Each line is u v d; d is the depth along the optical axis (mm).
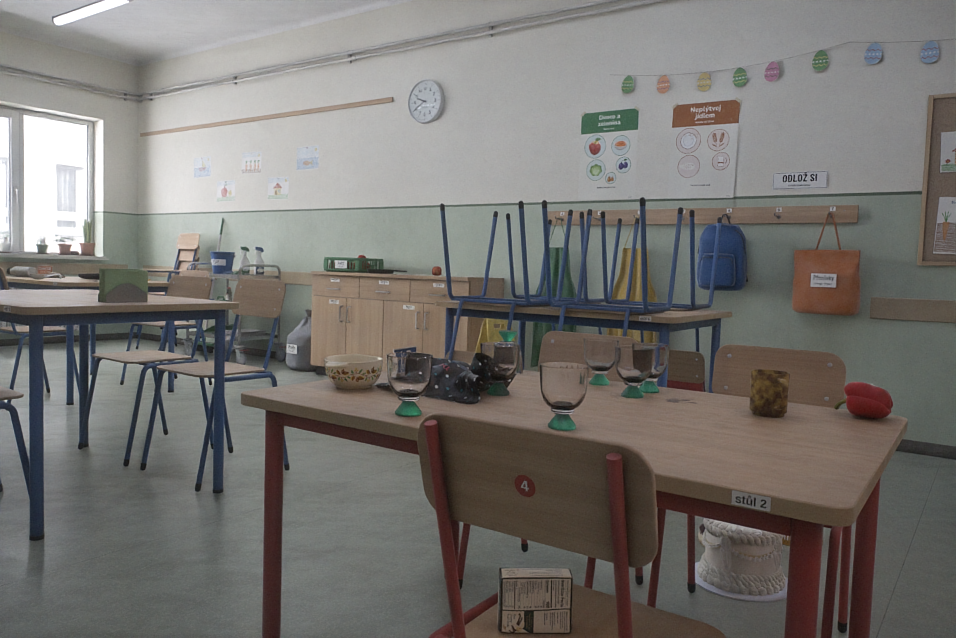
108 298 2626
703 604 2092
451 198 5815
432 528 2629
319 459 3504
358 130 6376
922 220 3961
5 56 7225
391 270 5792
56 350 7178
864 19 4106
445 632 1136
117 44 7652
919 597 2186
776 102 4389
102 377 5668
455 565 1021
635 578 2207
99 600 1995
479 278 5284
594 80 5070
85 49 7824
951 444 3931
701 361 3721
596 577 2253
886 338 4093
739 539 2161
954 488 3366
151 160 8229
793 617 1001
